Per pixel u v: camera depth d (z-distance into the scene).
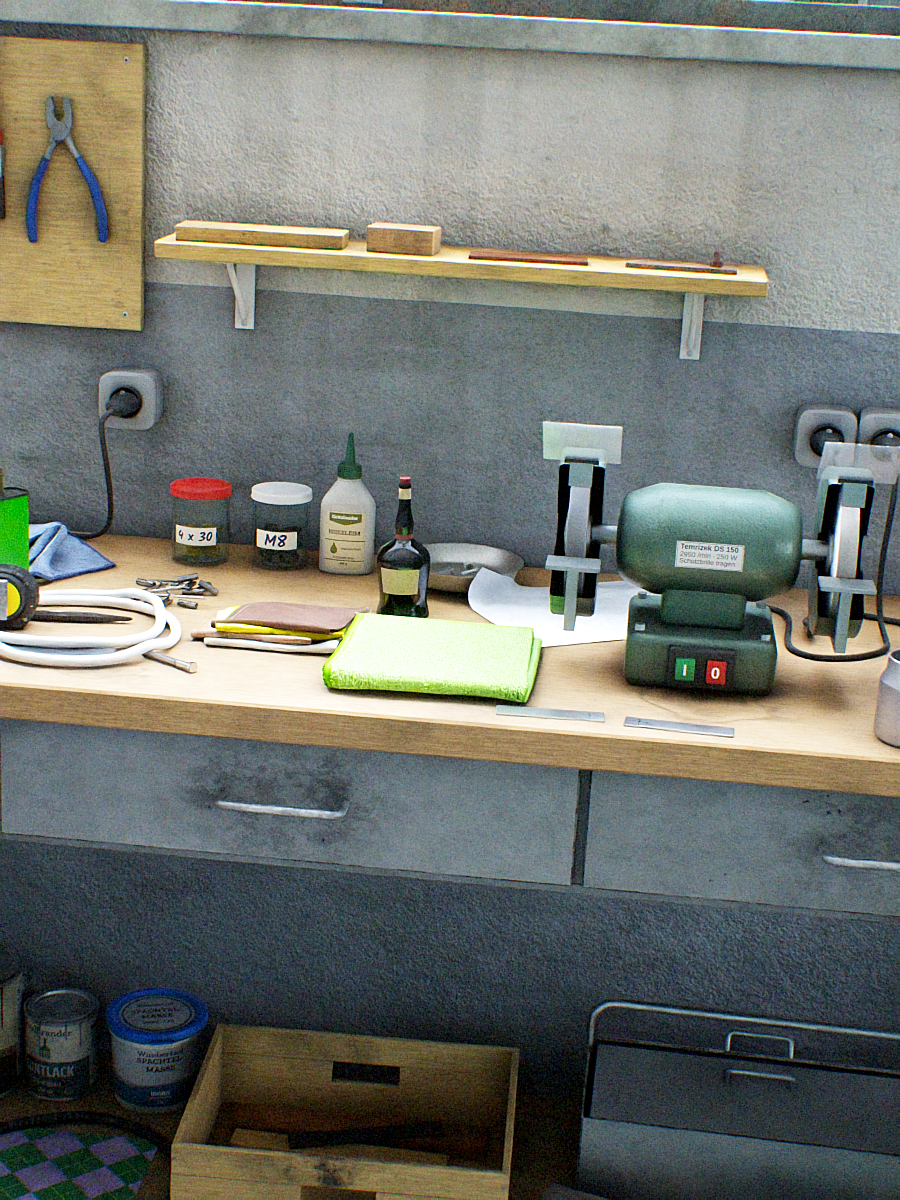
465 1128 2.568
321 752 2.037
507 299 2.457
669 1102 2.440
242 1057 2.620
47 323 2.510
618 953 2.689
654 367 2.459
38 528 2.393
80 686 2.011
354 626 2.168
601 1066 2.478
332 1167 2.323
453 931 2.709
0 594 2.154
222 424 2.543
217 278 2.489
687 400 2.466
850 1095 2.440
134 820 2.083
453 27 2.341
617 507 2.513
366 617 2.201
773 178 2.380
